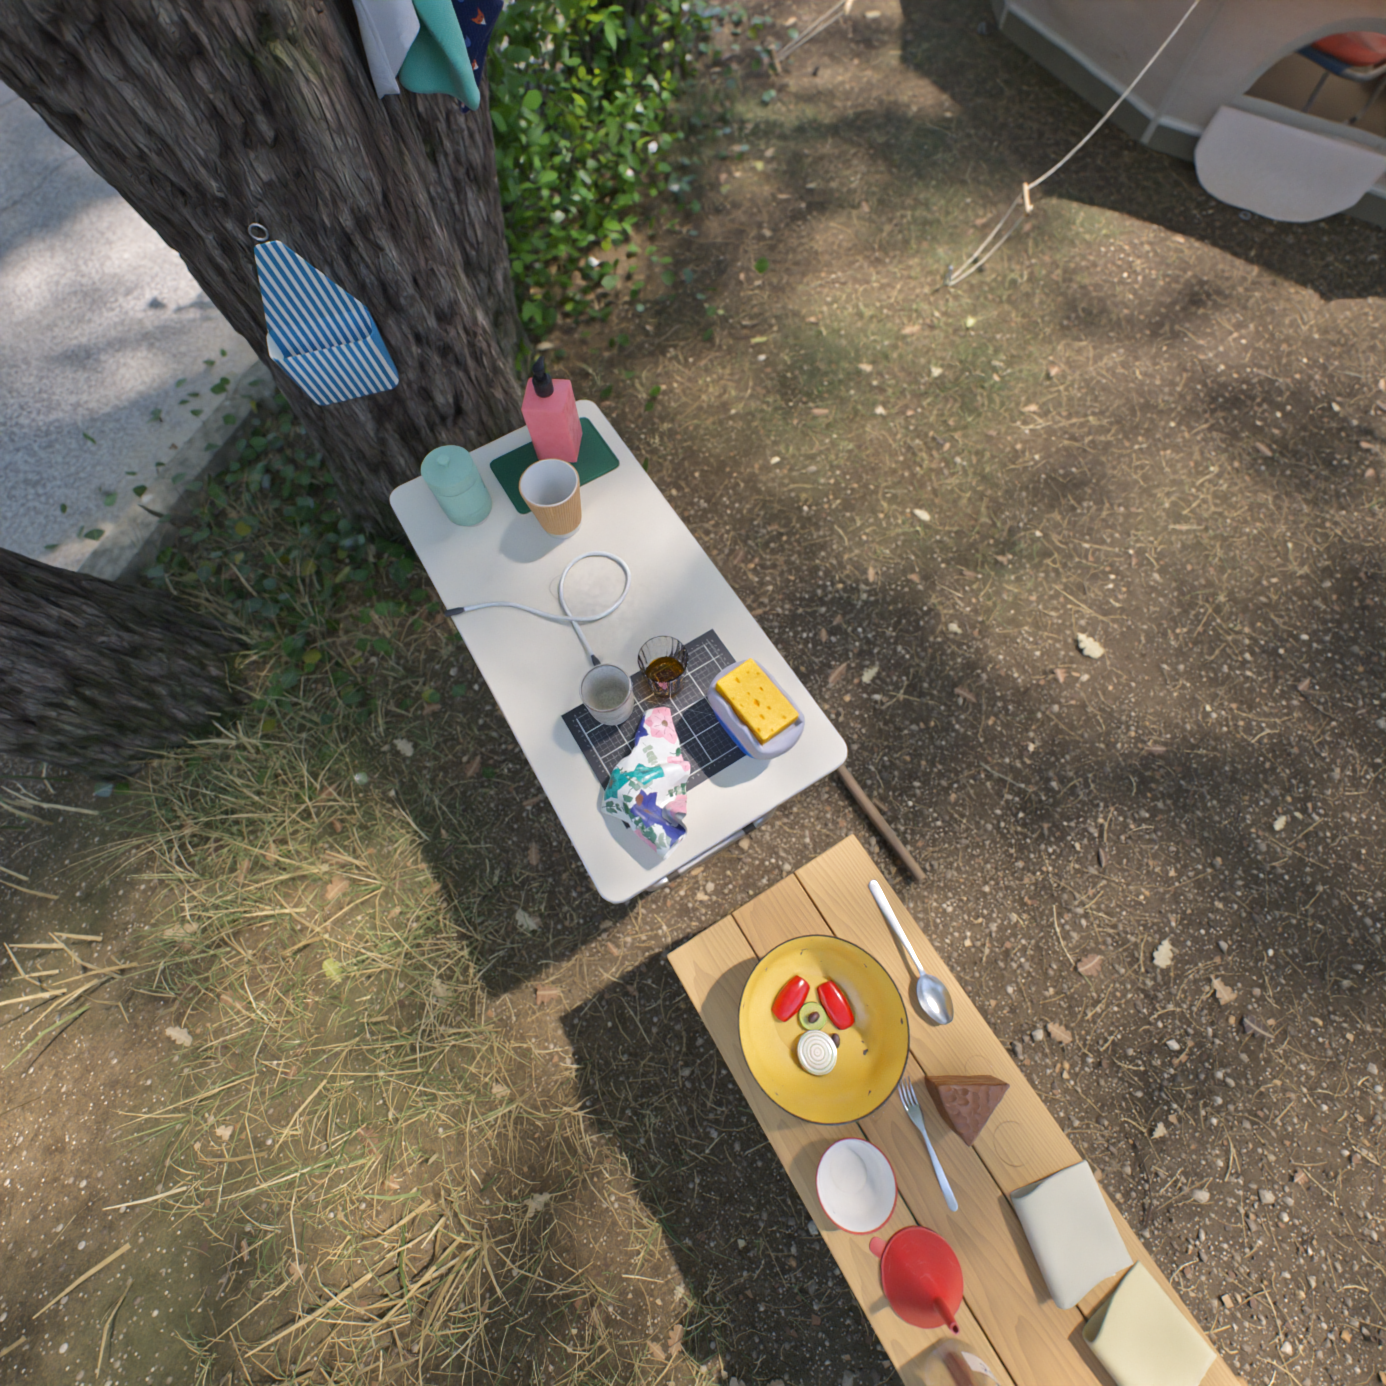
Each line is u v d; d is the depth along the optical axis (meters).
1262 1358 1.224
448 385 1.400
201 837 1.519
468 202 1.579
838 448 2.031
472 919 1.502
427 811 1.611
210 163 0.913
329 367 1.138
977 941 1.503
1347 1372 1.213
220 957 1.367
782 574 1.875
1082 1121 1.370
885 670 1.757
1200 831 1.576
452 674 1.786
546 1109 1.339
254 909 1.430
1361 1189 1.311
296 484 2.049
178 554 1.905
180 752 1.656
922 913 1.530
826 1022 0.978
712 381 2.146
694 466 2.024
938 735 1.685
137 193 0.956
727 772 0.967
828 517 1.940
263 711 1.705
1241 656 1.736
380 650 1.723
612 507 1.148
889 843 1.564
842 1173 0.909
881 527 1.920
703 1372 1.189
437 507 1.161
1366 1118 1.354
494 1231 1.199
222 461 2.050
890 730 1.695
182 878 1.393
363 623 1.735
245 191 0.956
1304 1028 1.417
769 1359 1.230
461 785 1.657
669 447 2.054
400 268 1.152
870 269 2.312
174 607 1.674
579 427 1.178
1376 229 2.307
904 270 2.307
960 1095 0.885
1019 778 1.638
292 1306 1.054
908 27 2.857
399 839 1.561
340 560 1.933
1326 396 2.040
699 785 0.961
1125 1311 0.838
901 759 1.666
